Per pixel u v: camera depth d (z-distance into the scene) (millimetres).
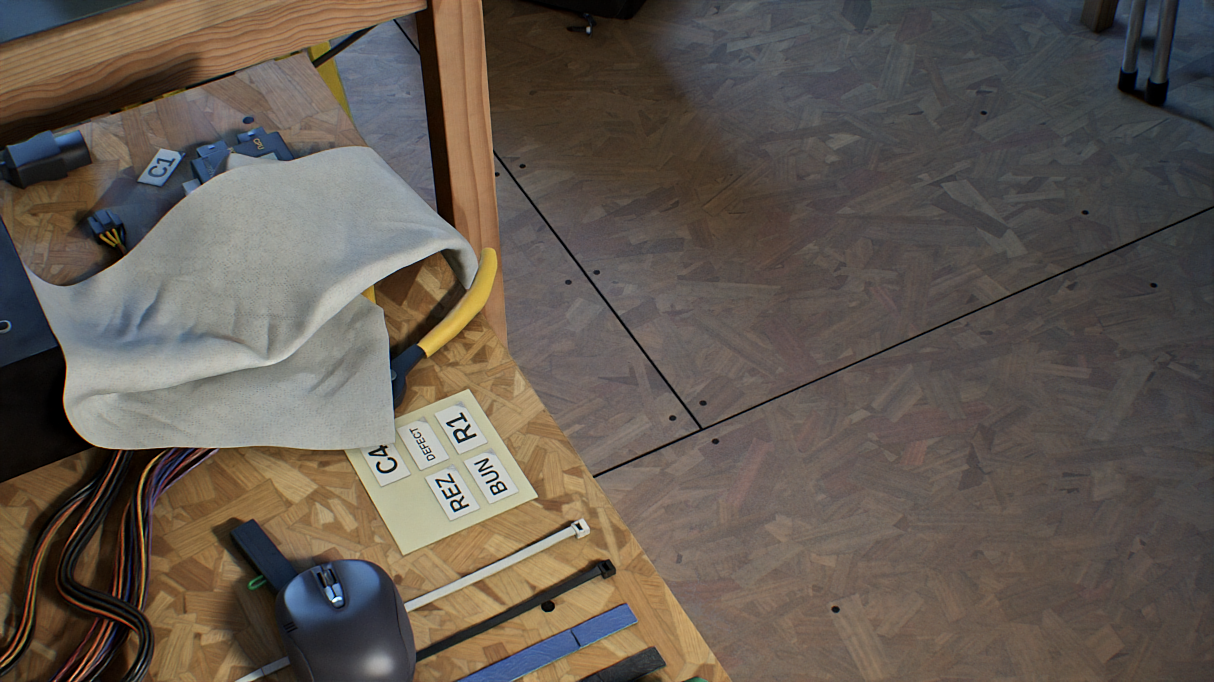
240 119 1184
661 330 2133
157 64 1345
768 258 2216
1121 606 1854
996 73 2464
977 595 1865
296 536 945
